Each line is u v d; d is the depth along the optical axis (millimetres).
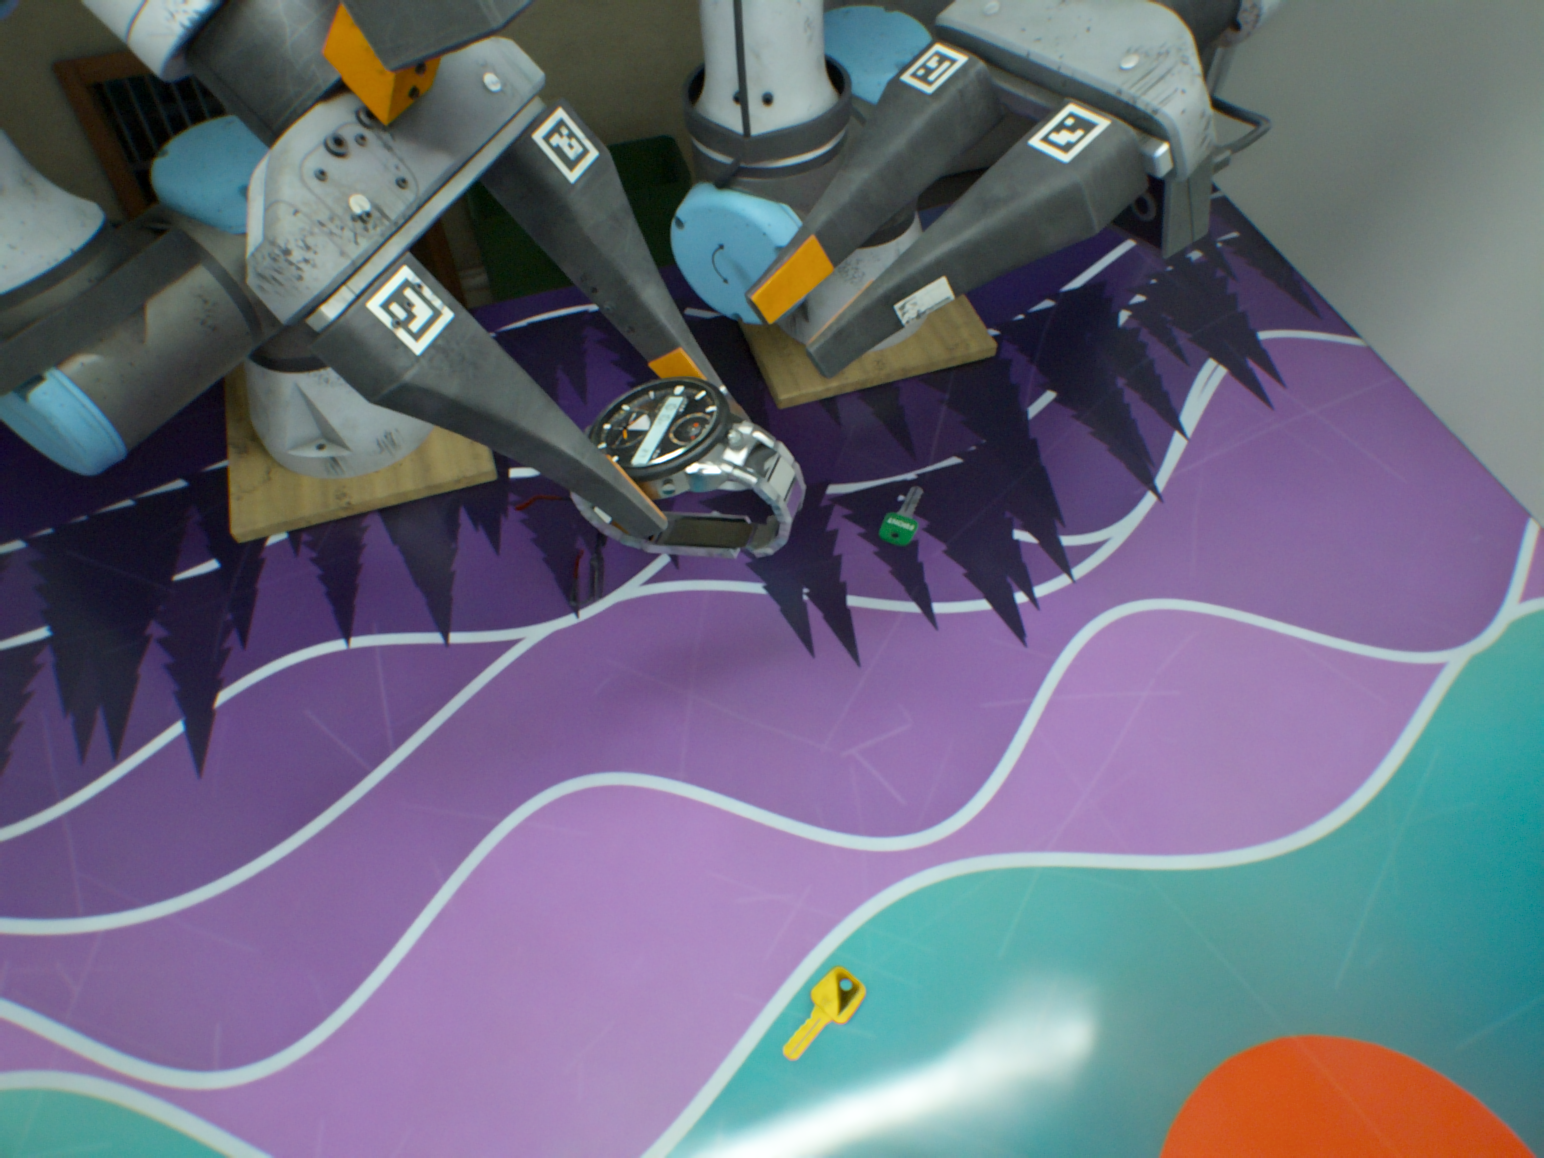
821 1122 502
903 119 366
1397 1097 507
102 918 560
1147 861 575
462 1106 507
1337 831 584
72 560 697
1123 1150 495
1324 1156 493
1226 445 750
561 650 655
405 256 291
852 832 585
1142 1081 512
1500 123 658
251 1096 510
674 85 1760
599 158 347
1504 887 566
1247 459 742
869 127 374
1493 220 680
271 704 634
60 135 1528
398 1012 532
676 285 854
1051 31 347
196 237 568
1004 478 734
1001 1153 494
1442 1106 505
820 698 634
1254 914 558
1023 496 724
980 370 795
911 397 779
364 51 267
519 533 708
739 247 598
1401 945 548
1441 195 712
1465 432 744
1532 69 630
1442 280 729
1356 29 742
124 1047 523
